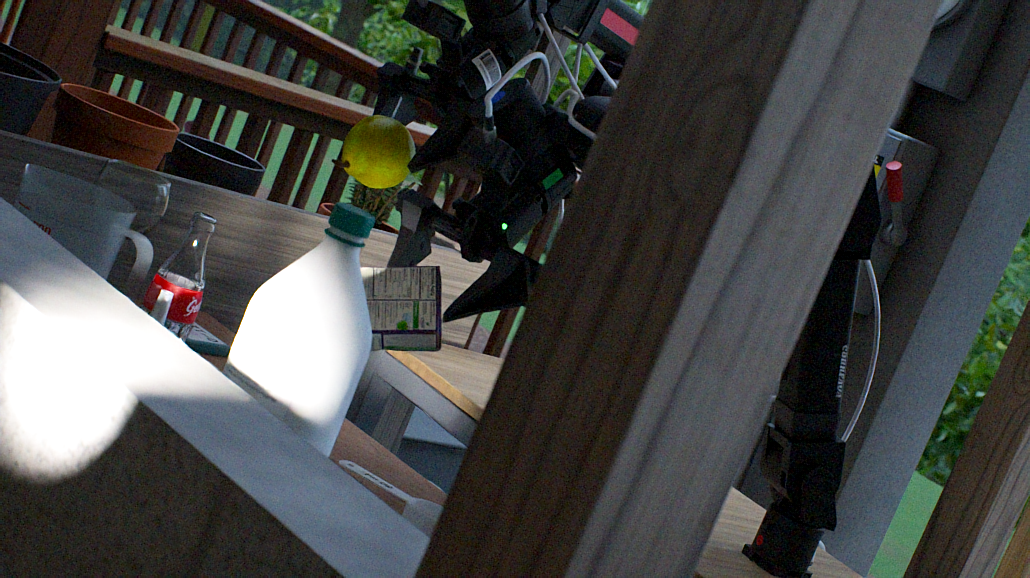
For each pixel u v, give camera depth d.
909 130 3.438
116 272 2.228
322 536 1.146
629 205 1.004
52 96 4.063
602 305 1.006
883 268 3.400
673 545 1.038
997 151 3.324
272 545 1.144
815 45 0.961
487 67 1.938
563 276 1.029
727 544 2.016
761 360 1.026
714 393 1.013
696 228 0.970
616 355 0.993
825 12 0.957
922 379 3.437
